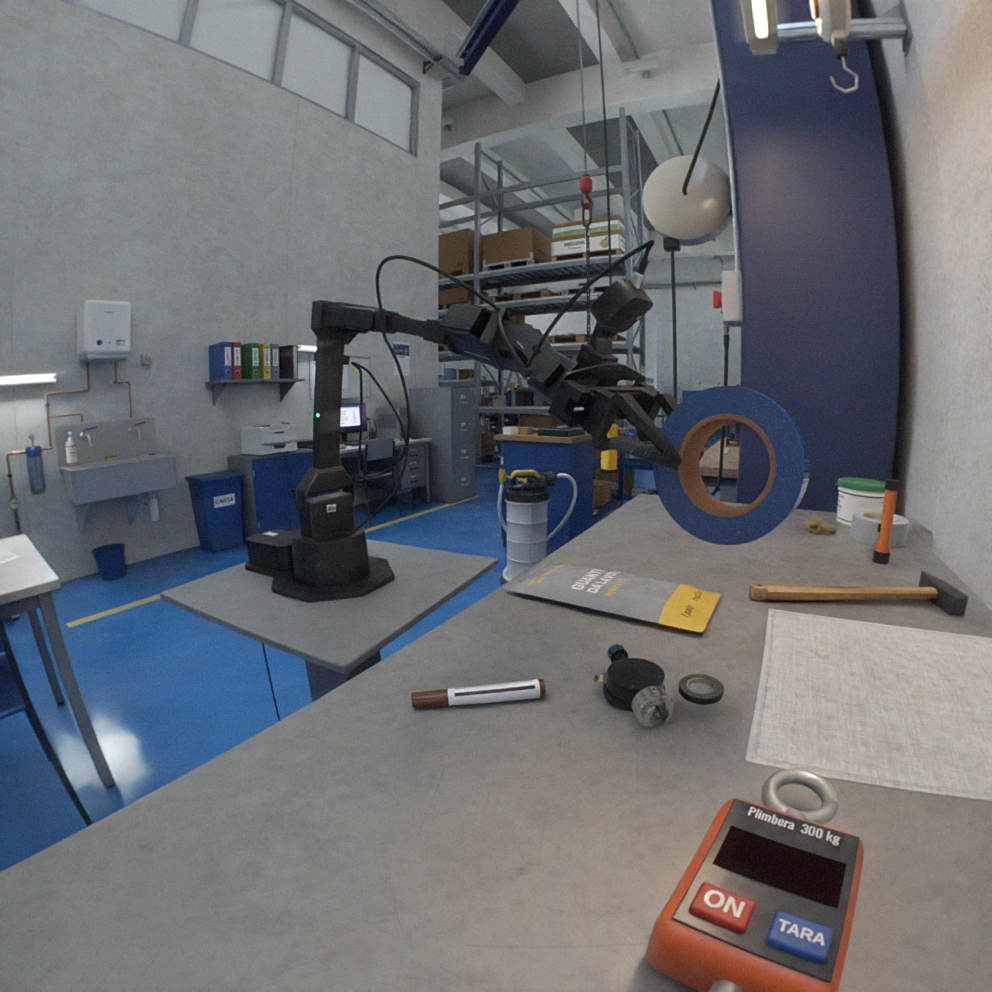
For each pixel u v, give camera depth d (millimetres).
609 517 1096
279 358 4193
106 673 1751
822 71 944
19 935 128
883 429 1085
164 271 3187
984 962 118
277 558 783
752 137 1098
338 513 770
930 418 921
